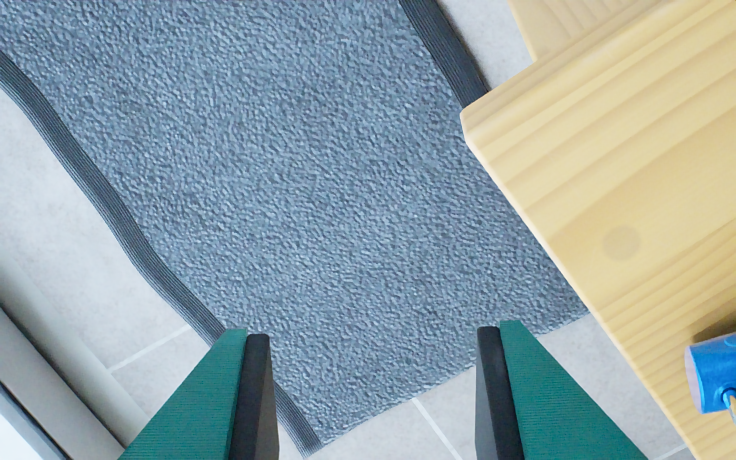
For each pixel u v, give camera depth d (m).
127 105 1.086
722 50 0.303
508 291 1.185
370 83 1.081
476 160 1.118
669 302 0.339
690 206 0.324
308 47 1.063
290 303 1.187
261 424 0.091
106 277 1.176
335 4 1.045
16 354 1.160
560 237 0.328
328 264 1.167
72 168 1.114
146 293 1.185
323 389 1.233
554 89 0.308
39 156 1.113
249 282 1.175
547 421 0.085
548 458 0.081
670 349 0.346
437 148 1.112
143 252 1.157
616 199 0.323
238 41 1.059
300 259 1.164
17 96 1.078
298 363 1.220
